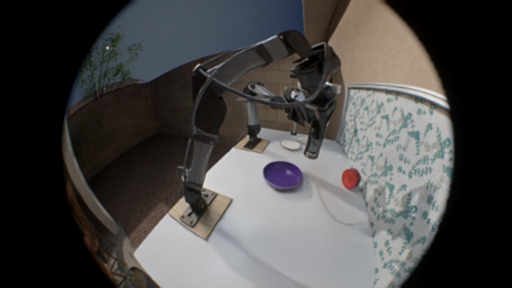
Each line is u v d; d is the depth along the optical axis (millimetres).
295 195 511
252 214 429
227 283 195
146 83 2323
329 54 196
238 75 210
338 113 1172
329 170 661
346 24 496
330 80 280
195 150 271
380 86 316
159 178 1512
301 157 787
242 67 200
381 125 373
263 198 499
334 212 409
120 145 1962
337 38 871
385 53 217
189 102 2306
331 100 267
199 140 255
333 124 1347
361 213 371
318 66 219
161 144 2540
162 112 2802
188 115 2489
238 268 245
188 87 2130
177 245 273
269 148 885
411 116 159
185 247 275
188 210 384
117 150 1868
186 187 328
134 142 2465
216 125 245
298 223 388
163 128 3120
